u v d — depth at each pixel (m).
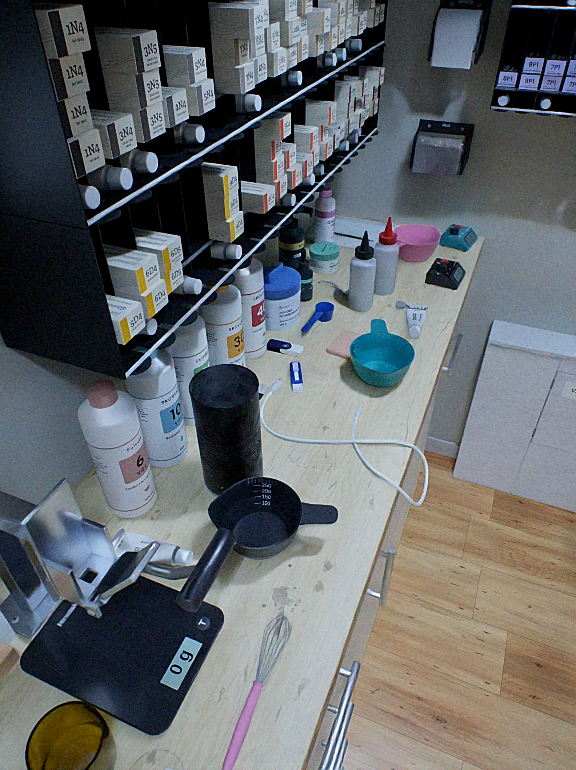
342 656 0.728
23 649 0.726
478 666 1.581
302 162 1.028
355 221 1.711
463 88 1.432
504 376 1.762
